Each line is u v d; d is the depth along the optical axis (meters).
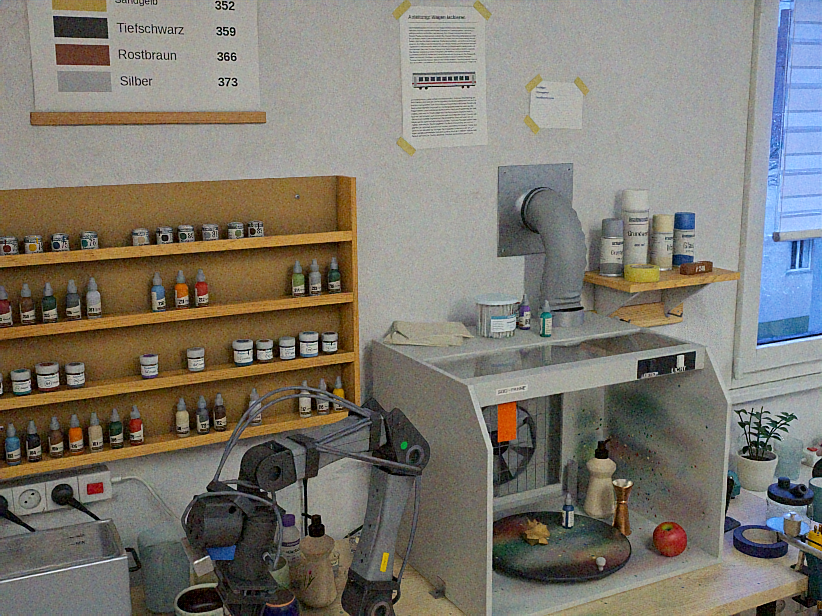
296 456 1.438
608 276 2.273
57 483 1.813
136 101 1.792
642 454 2.179
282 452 1.425
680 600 1.852
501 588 1.879
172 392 1.921
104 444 1.867
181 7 1.800
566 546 1.996
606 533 2.056
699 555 2.010
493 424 2.189
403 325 2.103
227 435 1.913
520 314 2.132
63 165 1.757
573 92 2.244
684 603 1.841
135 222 1.828
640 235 2.295
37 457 1.775
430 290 2.163
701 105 2.433
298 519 2.111
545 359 2.181
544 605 1.815
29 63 1.701
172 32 1.800
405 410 1.951
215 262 1.914
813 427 2.854
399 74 2.034
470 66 2.106
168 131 1.834
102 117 1.762
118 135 1.793
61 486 1.809
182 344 1.913
